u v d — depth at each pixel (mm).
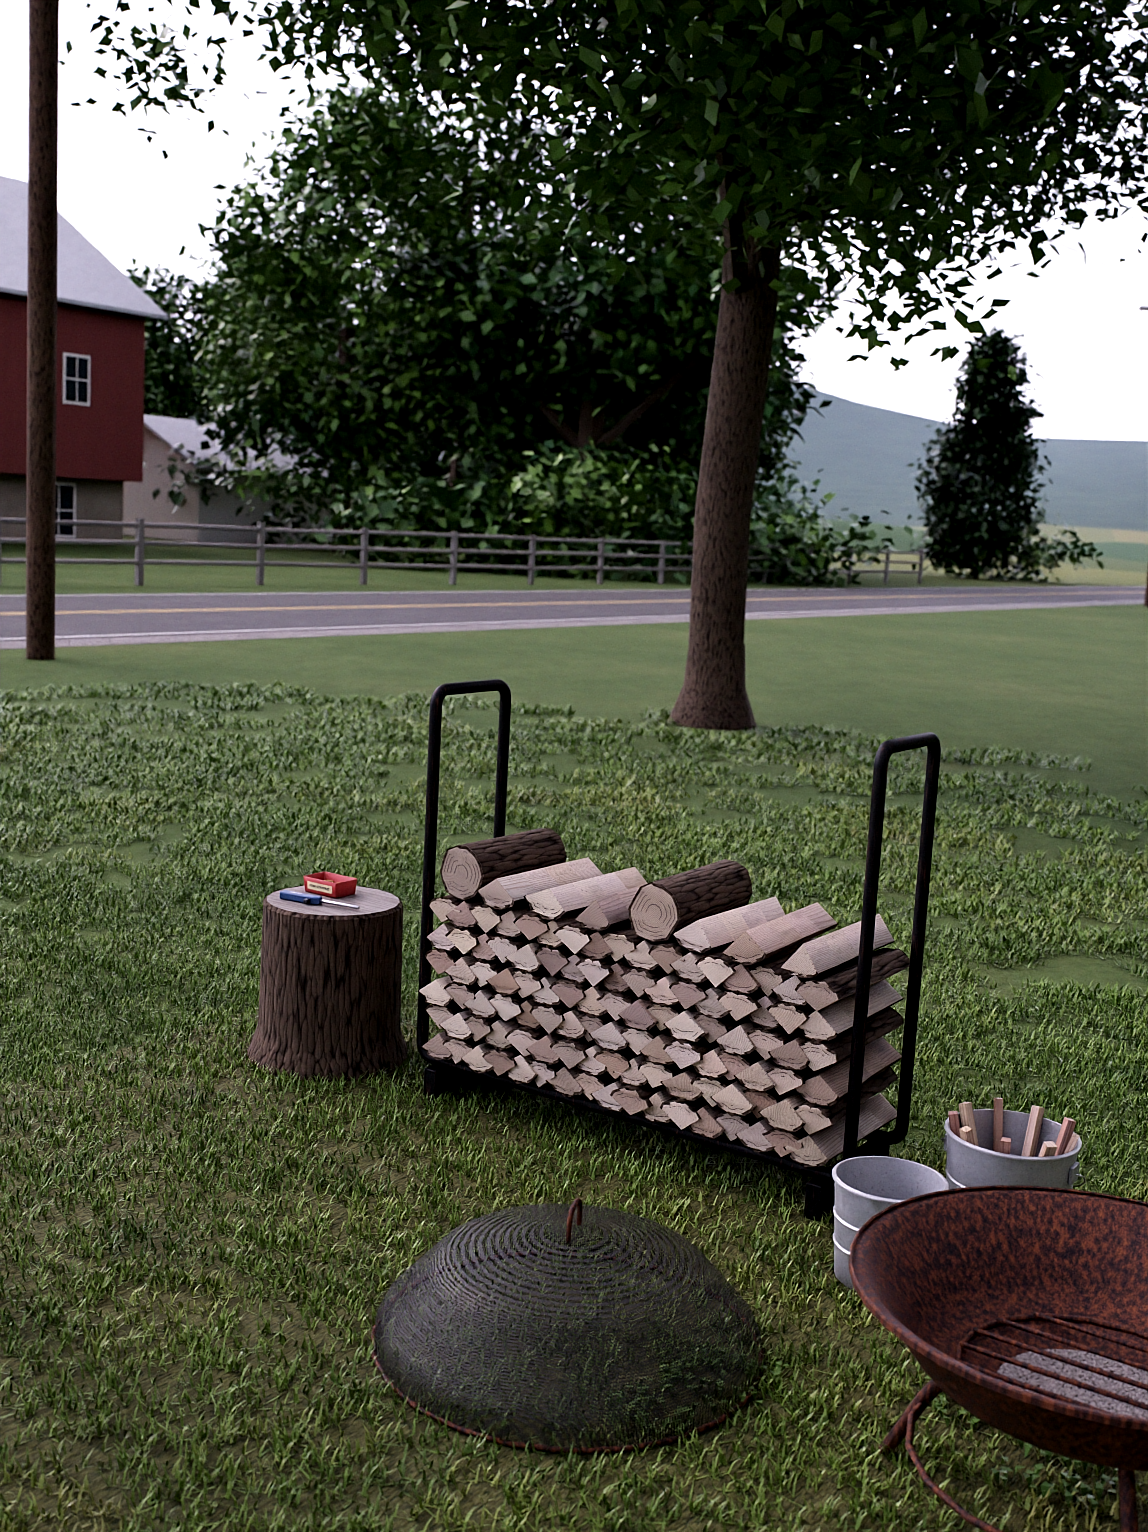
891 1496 2606
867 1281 2489
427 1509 2505
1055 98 8587
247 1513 2474
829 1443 2749
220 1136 3942
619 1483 2577
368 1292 3194
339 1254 3351
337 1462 2616
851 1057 3578
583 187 9578
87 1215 3470
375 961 4400
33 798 8095
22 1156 3745
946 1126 3517
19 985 5005
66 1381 2813
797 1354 3042
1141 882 7471
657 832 8066
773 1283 3324
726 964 3696
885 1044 3894
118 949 5454
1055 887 7239
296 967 4354
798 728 12535
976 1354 2605
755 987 3667
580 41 8867
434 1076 4241
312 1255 3340
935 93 8559
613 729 12019
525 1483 2582
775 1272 3374
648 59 9401
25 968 5211
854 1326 3158
